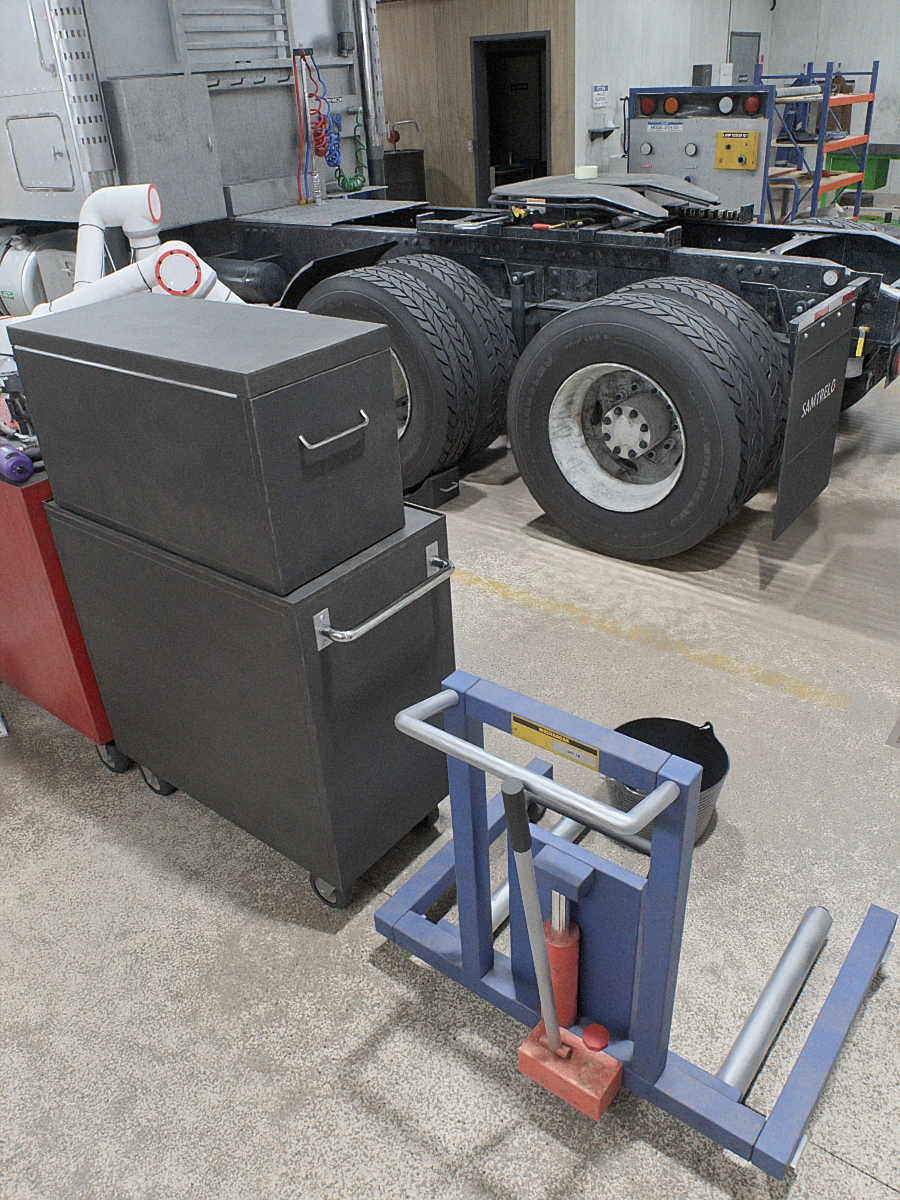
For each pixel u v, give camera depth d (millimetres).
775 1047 1886
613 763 1353
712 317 3417
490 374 4196
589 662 3155
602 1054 1699
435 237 4576
